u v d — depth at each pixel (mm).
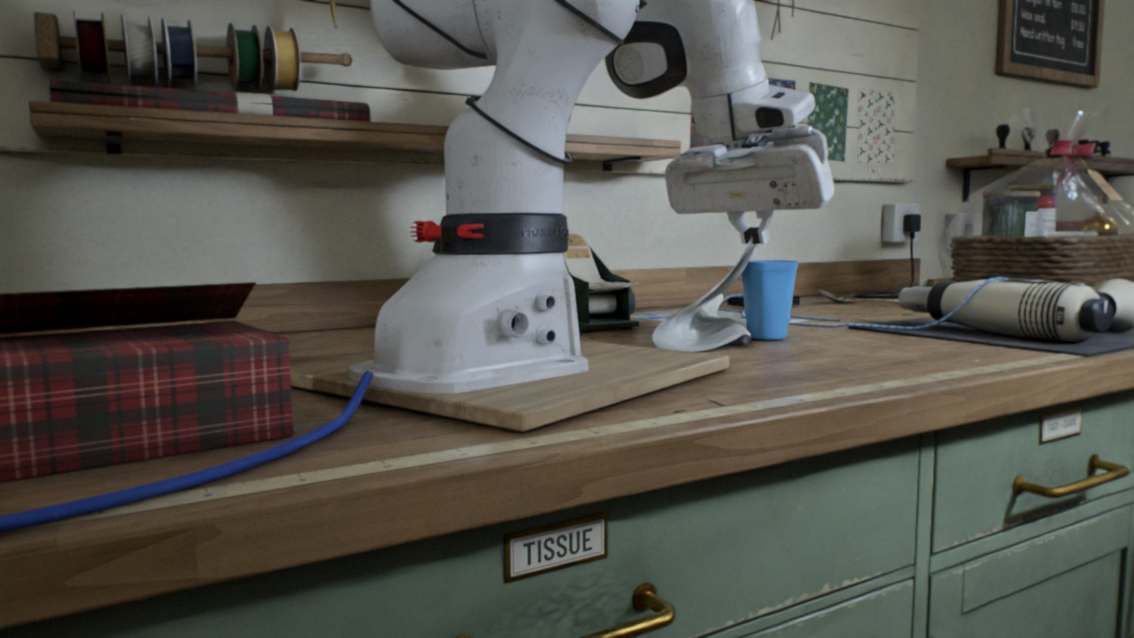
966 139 1891
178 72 963
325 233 1156
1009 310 966
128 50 915
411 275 1228
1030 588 889
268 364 537
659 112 1410
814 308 1397
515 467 493
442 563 512
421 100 1188
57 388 466
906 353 892
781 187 904
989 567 831
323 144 1068
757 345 963
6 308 522
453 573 517
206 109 957
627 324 1118
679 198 992
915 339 1002
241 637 453
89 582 381
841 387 706
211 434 519
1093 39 2104
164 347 501
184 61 951
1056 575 915
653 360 763
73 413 472
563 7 655
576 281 1115
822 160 875
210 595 442
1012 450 833
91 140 982
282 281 1132
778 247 1614
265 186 1109
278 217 1121
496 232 686
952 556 798
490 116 684
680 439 558
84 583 380
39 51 884
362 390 609
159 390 498
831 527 700
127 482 454
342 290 1155
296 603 467
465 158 697
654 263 1460
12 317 539
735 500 638
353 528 444
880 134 1705
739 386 714
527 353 692
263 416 538
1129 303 990
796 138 881
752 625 663
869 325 1095
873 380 737
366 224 1185
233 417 527
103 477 464
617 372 700
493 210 694
